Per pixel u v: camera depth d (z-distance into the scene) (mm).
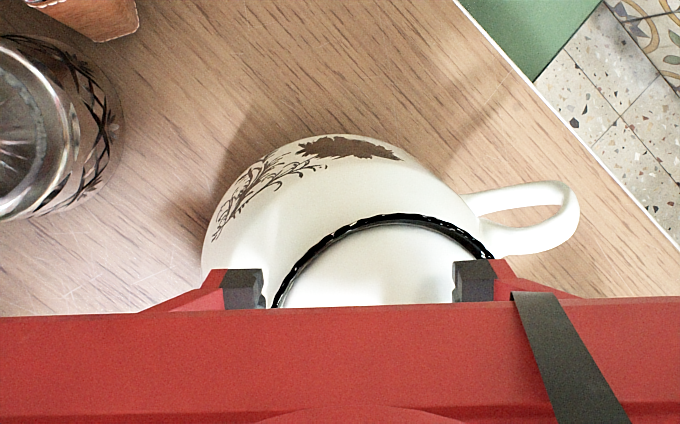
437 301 180
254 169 252
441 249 187
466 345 109
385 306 127
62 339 119
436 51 311
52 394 101
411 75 311
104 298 300
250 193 232
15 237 288
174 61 288
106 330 122
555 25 637
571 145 333
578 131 1149
